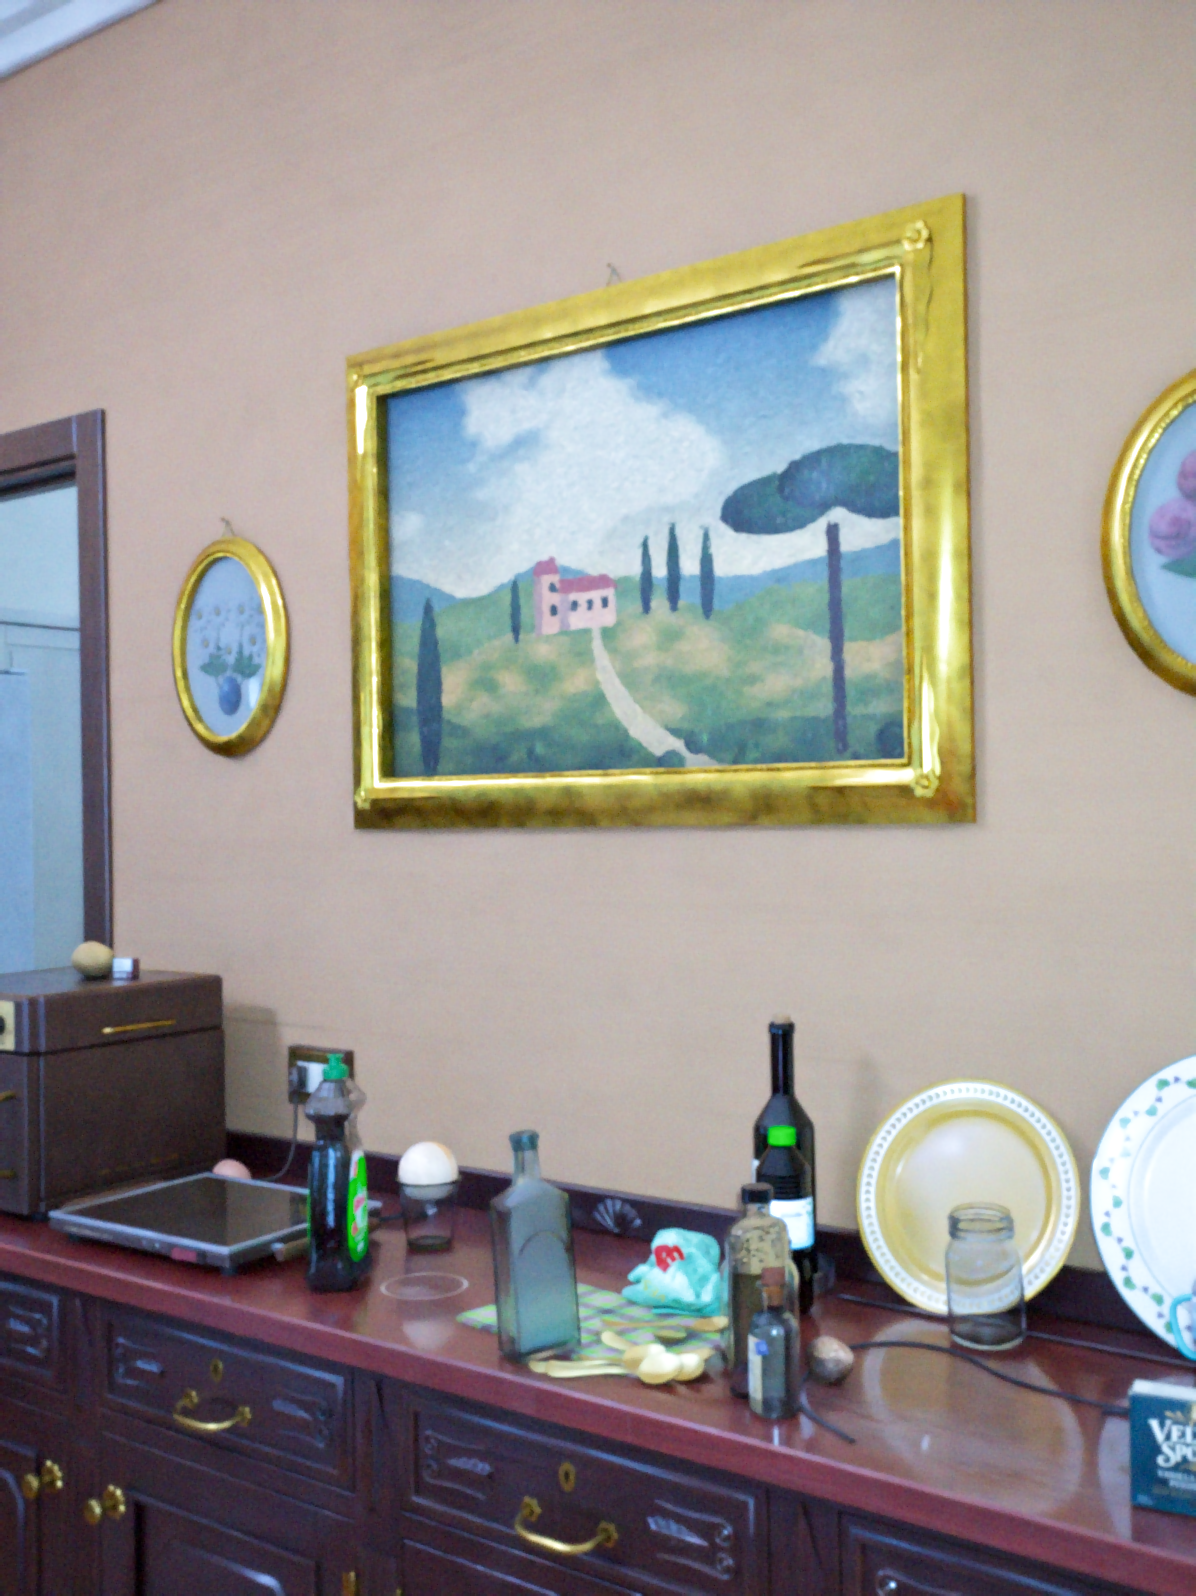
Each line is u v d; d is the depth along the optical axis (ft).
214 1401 6.237
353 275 7.991
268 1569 6.086
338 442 8.062
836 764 6.225
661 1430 4.835
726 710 6.640
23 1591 7.038
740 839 6.625
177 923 8.844
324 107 8.111
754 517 6.554
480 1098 7.498
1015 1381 5.074
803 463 6.414
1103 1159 5.567
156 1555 6.492
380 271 7.877
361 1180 6.322
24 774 13.767
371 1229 6.763
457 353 7.403
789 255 6.354
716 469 6.665
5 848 13.609
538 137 7.268
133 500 9.066
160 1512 6.477
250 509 8.466
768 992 6.546
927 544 5.983
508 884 7.390
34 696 14.719
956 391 5.972
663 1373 5.126
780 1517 4.699
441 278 7.632
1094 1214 5.529
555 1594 5.215
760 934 6.568
